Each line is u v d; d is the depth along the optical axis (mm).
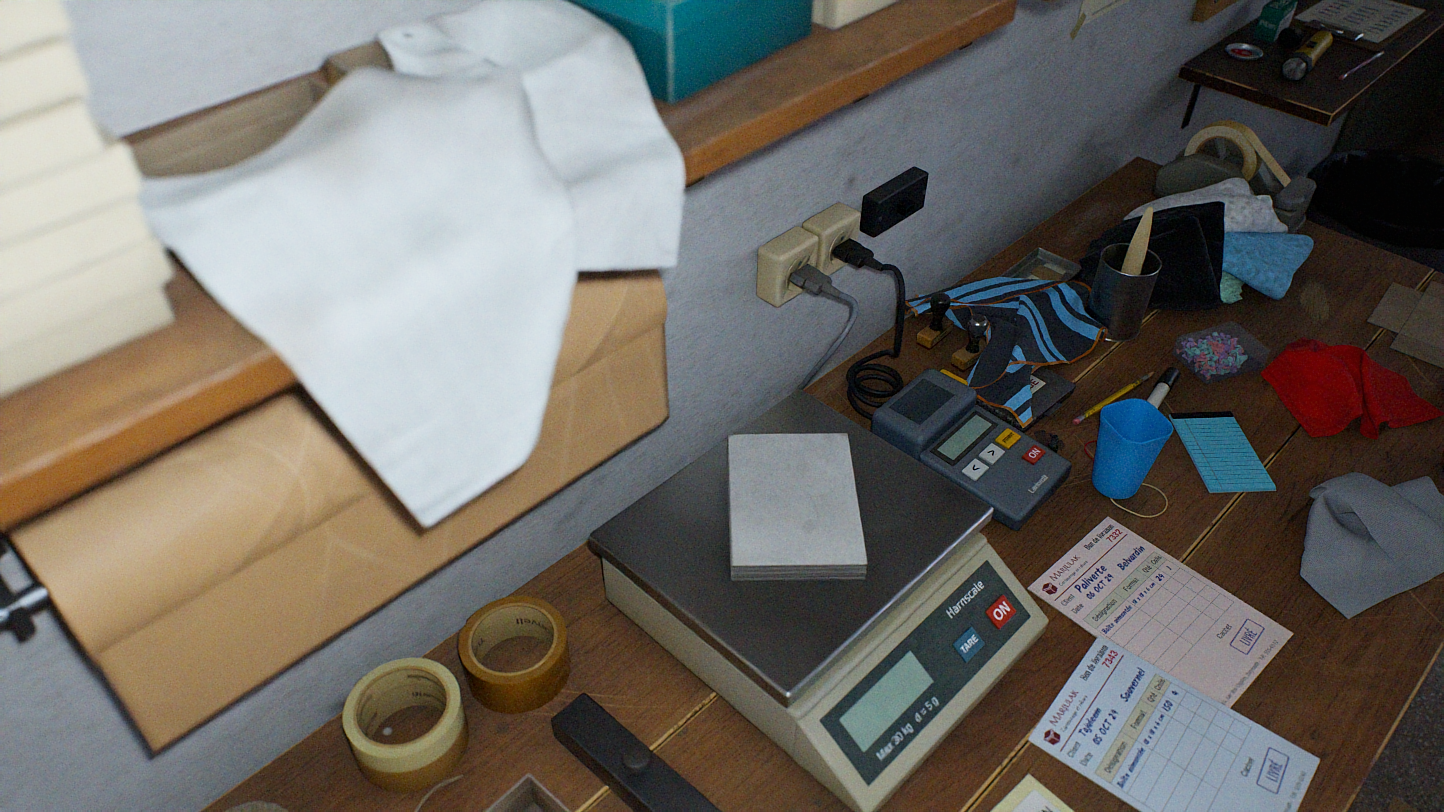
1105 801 936
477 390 572
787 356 1320
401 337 525
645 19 639
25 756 796
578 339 808
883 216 1277
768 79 696
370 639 1012
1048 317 1431
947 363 1381
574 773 952
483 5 672
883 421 1220
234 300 488
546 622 1029
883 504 1046
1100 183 1722
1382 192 2655
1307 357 1312
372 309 512
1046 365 1380
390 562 774
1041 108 1498
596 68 626
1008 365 1299
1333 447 1270
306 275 512
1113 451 1154
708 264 1114
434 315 533
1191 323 1448
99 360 479
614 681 1023
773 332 1269
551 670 983
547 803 903
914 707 957
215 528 654
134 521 630
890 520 1031
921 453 1206
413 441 560
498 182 567
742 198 1102
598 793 939
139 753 874
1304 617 1084
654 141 625
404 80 581
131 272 472
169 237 479
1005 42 1338
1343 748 975
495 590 1117
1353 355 1337
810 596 962
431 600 1049
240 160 589
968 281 1518
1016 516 1150
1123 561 1135
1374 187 2656
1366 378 1300
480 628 1019
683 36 646
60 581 605
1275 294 1460
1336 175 2614
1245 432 1288
